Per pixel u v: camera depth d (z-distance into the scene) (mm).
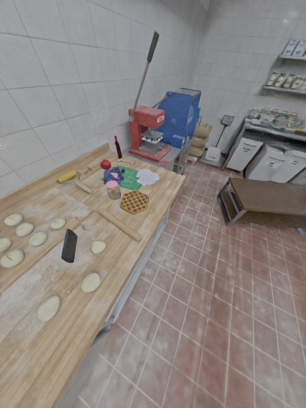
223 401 839
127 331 1020
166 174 964
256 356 982
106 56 824
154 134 1187
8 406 302
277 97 2095
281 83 1982
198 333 1042
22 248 514
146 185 864
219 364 942
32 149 670
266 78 2014
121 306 952
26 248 515
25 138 629
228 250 1534
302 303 1234
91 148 988
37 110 629
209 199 2093
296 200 1569
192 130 1821
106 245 565
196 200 2055
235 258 1476
